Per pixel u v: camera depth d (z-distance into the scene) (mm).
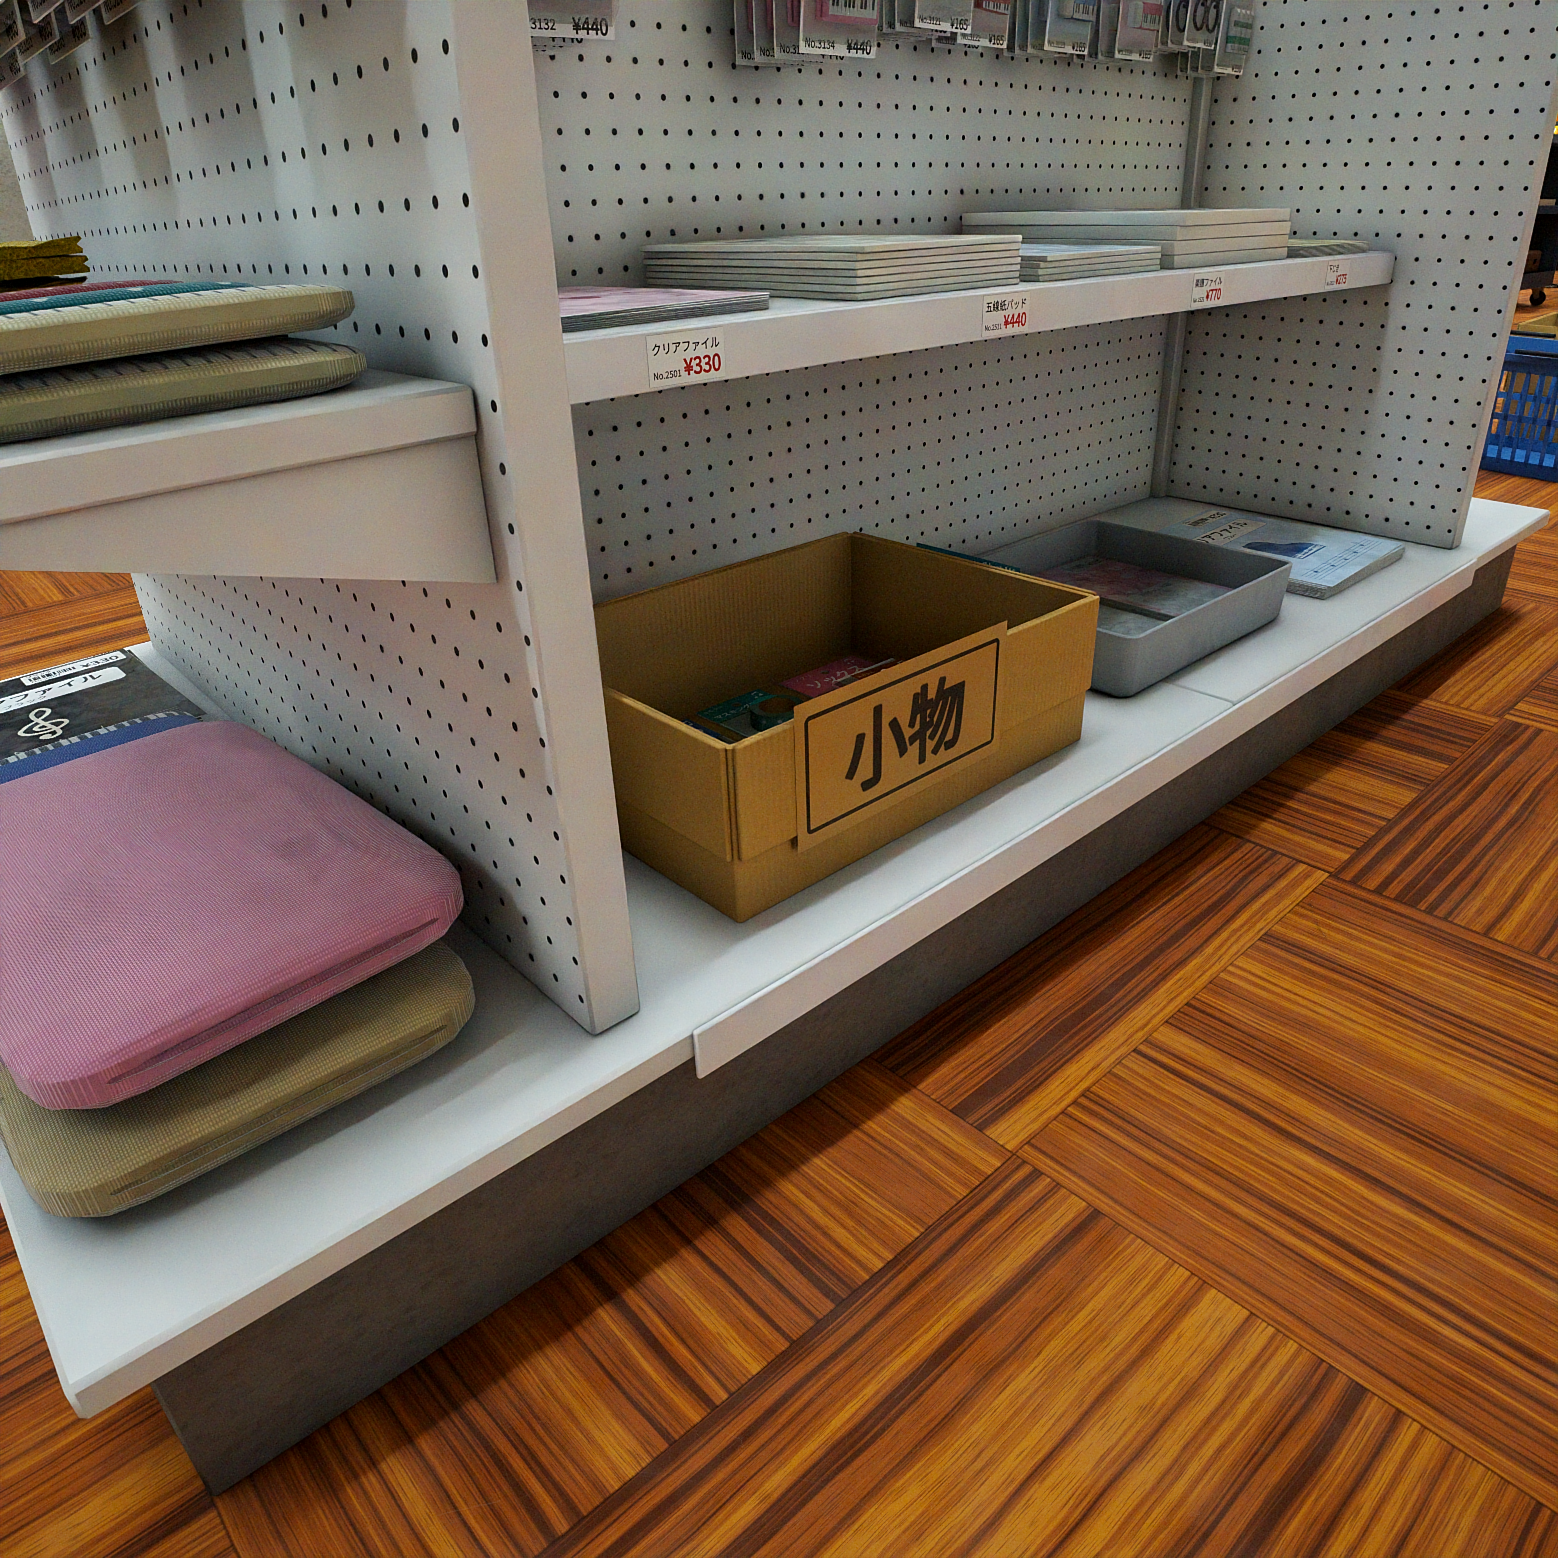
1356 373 1313
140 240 714
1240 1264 604
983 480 1291
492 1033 588
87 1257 463
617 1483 509
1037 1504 494
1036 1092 729
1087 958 854
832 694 649
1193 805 1002
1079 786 810
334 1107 541
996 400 1259
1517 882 923
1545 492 2093
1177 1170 665
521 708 511
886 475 1177
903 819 749
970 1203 650
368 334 500
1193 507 1501
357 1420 539
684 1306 594
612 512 958
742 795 626
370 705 670
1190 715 912
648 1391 550
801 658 1001
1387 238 1236
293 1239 471
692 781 645
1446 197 1177
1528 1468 494
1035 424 1323
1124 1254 613
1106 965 846
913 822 758
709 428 999
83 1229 476
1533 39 1068
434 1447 526
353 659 665
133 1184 466
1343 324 1305
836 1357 564
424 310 452
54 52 634
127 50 618
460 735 577
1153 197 1335
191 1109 486
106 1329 431
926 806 762
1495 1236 610
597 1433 531
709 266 827
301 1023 532
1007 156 1140
